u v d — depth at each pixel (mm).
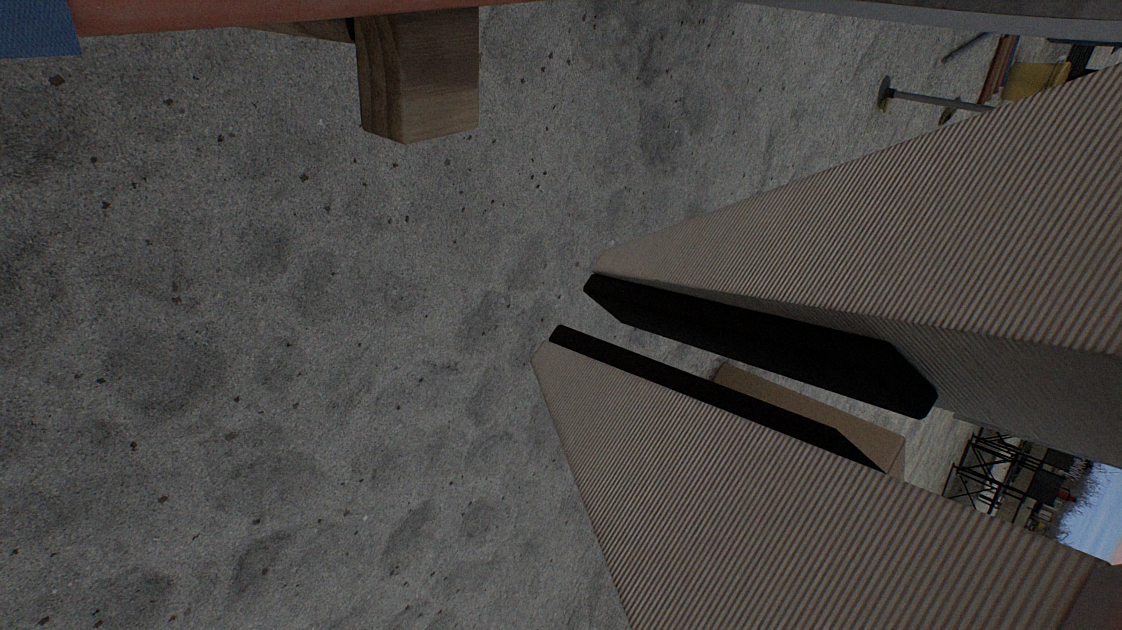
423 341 1253
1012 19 908
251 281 974
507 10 1146
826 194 50
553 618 1999
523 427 1575
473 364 1375
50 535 895
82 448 886
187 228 888
